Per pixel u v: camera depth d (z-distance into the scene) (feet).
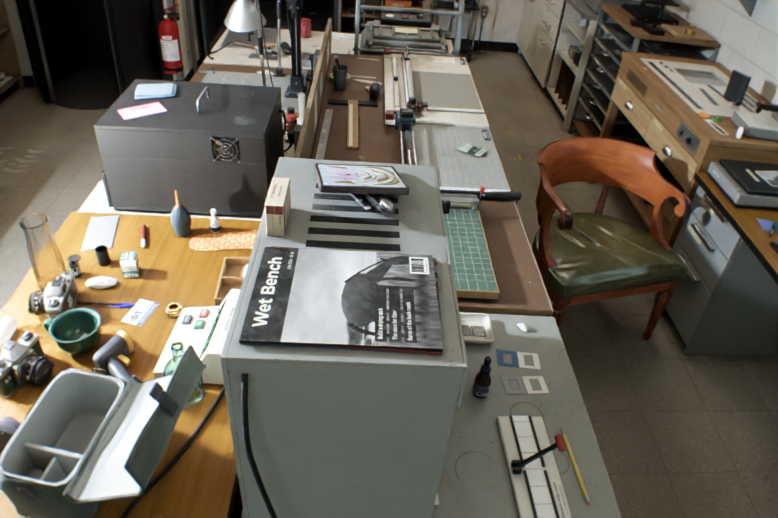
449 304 2.883
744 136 8.648
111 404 3.863
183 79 15.638
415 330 2.671
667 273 8.279
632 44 12.344
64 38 15.826
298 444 2.890
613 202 12.575
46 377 4.124
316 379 2.604
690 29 11.687
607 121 12.285
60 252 5.372
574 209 12.237
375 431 2.831
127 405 3.596
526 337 4.879
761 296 8.279
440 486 3.740
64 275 4.758
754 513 6.815
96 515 3.404
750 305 8.381
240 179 5.841
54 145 13.014
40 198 11.278
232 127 5.619
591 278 7.976
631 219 12.068
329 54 9.791
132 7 13.737
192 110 5.866
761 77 10.305
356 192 3.381
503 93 17.253
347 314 2.727
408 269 3.029
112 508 3.452
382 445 2.899
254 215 6.100
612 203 12.538
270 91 6.387
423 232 3.373
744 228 7.442
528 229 11.517
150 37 14.589
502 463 3.903
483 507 3.641
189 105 5.957
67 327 4.483
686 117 9.101
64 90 15.453
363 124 8.022
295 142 6.851
